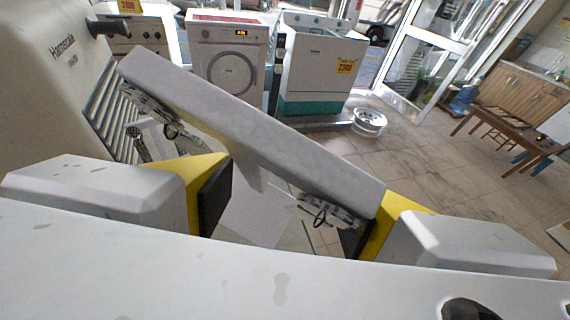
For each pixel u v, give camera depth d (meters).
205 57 1.387
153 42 1.225
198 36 1.278
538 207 1.842
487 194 1.863
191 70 2.178
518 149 2.695
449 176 1.970
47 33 0.148
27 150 0.164
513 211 1.746
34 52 0.132
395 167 1.935
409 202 0.050
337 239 1.319
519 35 2.900
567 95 2.536
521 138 1.878
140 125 0.261
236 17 1.435
